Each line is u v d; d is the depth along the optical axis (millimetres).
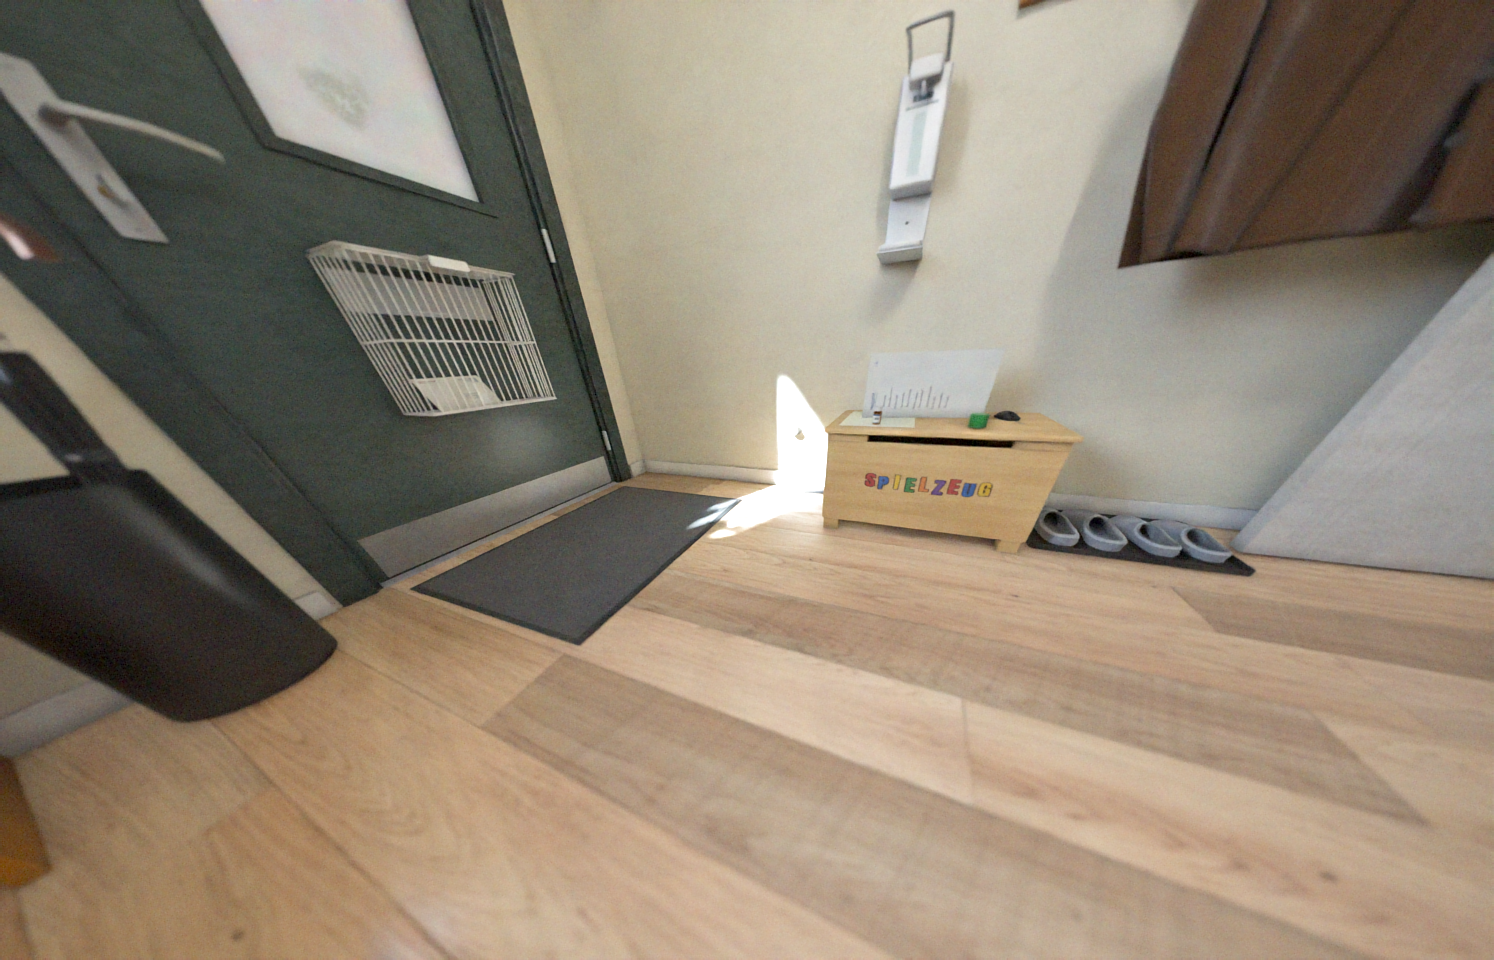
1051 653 617
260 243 648
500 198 982
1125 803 413
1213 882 351
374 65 745
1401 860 359
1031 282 876
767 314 1147
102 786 480
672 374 1397
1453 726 476
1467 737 463
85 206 511
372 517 858
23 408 414
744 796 437
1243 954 309
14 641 515
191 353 606
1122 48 663
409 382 795
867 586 814
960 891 353
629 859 386
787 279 1072
